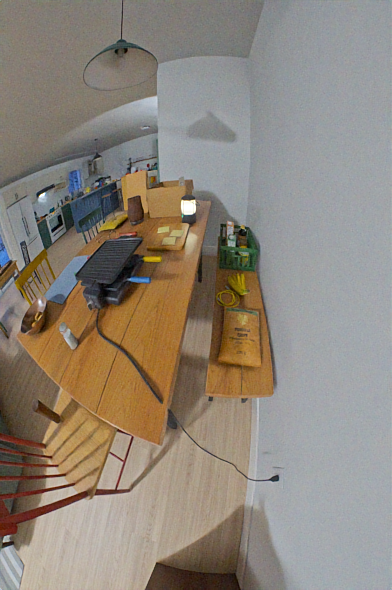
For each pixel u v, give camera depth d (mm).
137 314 483
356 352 183
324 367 299
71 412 429
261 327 807
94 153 4573
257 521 237
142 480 522
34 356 310
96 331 428
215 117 1174
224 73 791
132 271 581
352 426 125
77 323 444
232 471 581
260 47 314
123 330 438
